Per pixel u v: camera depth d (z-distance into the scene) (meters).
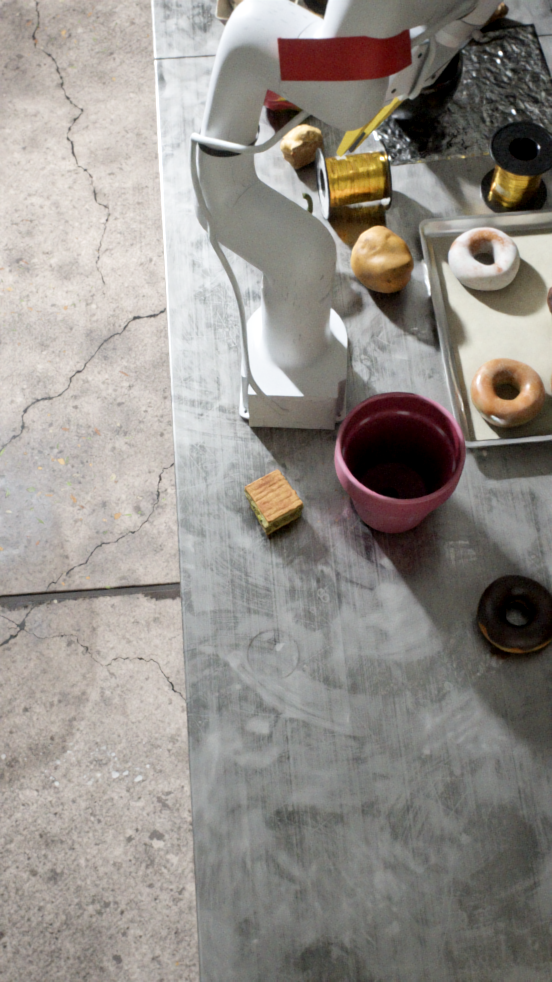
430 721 1.360
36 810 2.233
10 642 2.377
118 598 2.416
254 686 1.378
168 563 2.449
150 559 2.453
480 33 1.337
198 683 1.380
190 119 1.751
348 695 1.373
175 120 1.750
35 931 2.140
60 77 3.029
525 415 1.496
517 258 1.599
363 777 1.332
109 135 2.945
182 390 1.551
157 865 2.189
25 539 2.474
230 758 1.342
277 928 1.264
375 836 1.304
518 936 1.259
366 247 1.572
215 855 1.296
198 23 1.835
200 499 1.483
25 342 2.683
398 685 1.378
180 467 1.502
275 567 1.443
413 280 1.625
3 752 2.279
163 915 2.151
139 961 2.118
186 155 1.721
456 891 1.279
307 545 1.455
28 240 2.807
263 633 1.406
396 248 1.563
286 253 1.308
